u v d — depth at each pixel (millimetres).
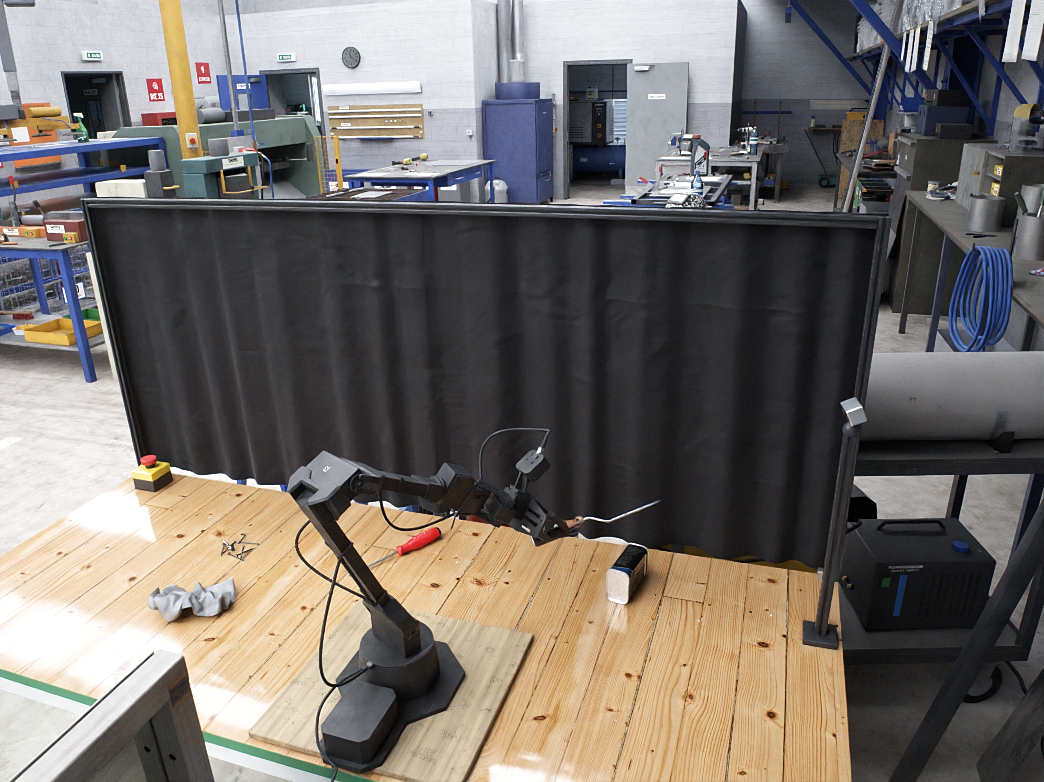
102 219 1870
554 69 11703
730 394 1516
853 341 1421
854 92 13076
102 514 1875
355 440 1848
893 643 2155
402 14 10719
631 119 11561
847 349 1427
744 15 12444
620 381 1597
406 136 11252
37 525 3272
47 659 1383
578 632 1436
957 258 5724
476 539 1743
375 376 1782
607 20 11223
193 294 1867
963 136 5452
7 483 3641
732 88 11046
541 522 1339
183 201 1729
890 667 2365
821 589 1358
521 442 1735
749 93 13598
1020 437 1948
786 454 1534
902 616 2176
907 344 5279
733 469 1571
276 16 11293
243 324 1849
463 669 1320
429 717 1230
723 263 1445
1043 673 1843
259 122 8761
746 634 1417
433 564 1654
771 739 1184
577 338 1593
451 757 1154
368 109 11360
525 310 1618
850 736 2116
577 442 1681
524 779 1128
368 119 11416
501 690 1284
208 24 11314
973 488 3393
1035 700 1836
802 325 1437
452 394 1747
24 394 4760
